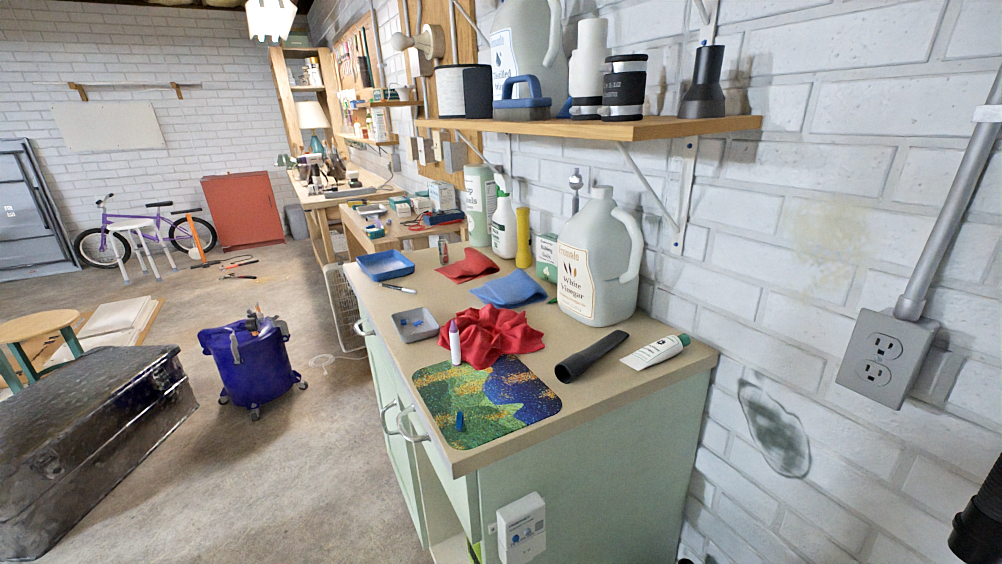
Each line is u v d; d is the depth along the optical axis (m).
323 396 2.157
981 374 0.491
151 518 1.547
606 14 0.859
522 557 0.683
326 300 3.256
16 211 3.853
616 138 0.555
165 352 1.938
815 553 0.721
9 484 1.349
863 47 0.518
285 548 1.416
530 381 0.725
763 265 0.686
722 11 0.655
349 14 2.785
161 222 4.460
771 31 0.602
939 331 0.514
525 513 0.649
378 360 1.237
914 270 0.500
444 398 0.692
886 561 0.626
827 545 0.699
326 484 1.648
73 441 1.537
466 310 0.972
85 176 4.074
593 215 0.838
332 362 2.446
